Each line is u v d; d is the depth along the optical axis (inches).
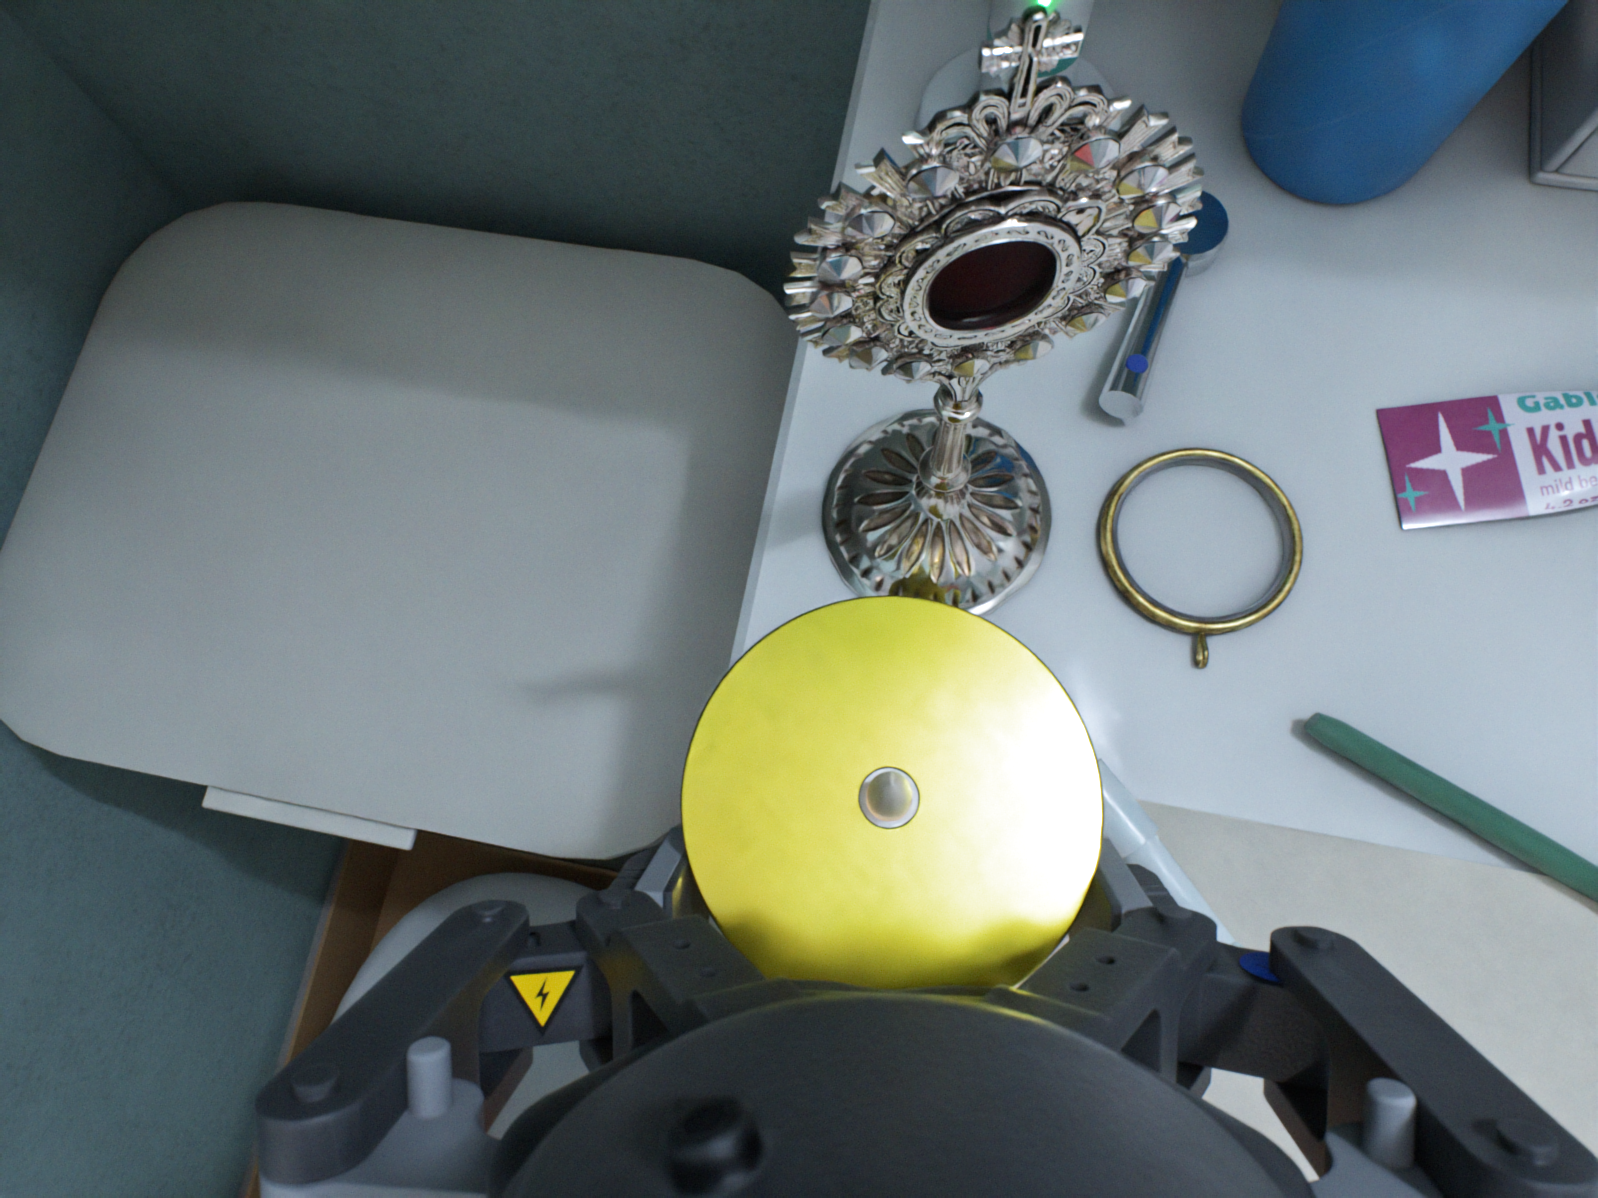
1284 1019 5.87
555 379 23.69
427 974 5.62
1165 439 13.19
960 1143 2.54
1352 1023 5.07
